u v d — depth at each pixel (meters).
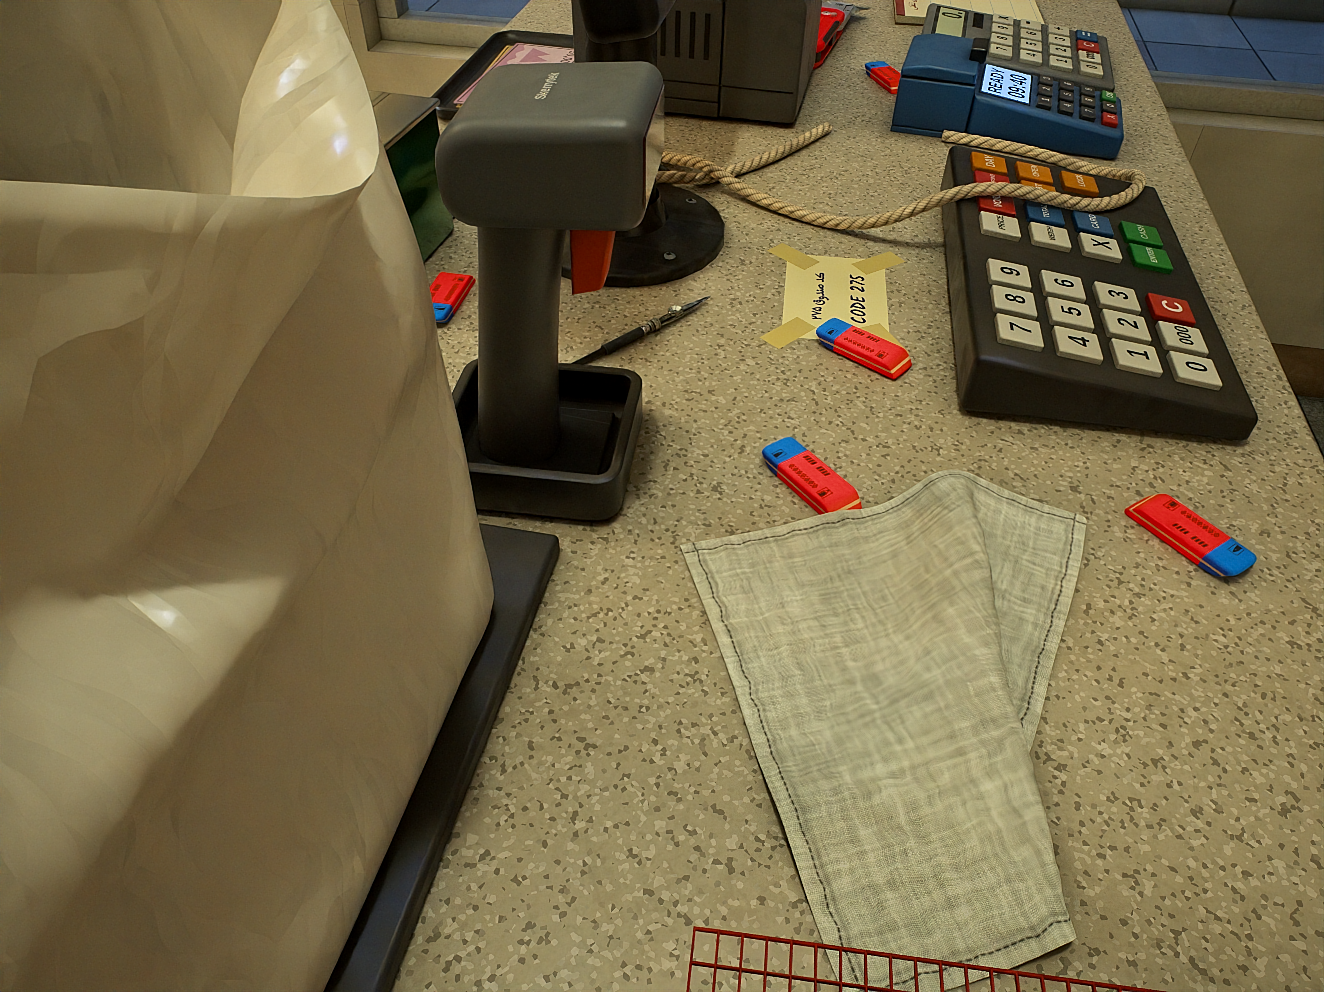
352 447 0.248
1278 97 1.737
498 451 0.468
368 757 0.300
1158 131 0.802
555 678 0.394
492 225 0.367
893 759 0.358
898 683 0.386
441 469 0.331
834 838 0.339
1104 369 0.504
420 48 1.967
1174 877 0.336
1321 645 0.412
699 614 0.420
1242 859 0.342
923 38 0.803
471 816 0.350
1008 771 0.351
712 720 0.381
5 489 0.174
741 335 0.577
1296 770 0.368
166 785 0.201
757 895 0.330
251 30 0.256
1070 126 0.751
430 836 0.332
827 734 0.374
